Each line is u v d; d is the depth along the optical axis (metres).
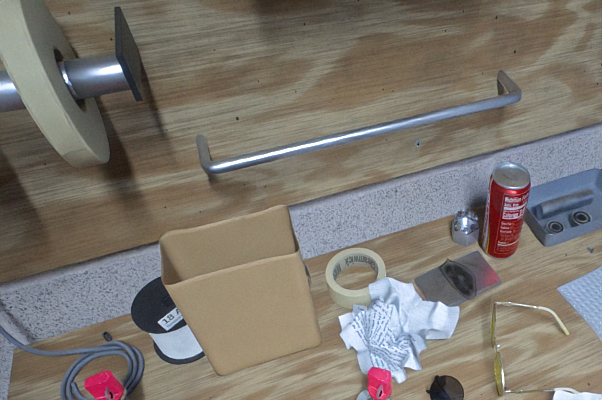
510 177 0.631
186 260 0.526
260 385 0.570
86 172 0.471
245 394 0.562
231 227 0.516
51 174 0.459
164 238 0.494
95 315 0.617
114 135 0.460
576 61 0.648
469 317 0.645
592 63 0.663
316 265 0.691
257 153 0.479
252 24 0.447
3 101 0.337
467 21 0.540
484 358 0.606
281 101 0.509
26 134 0.428
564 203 0.758
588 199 0.775
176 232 0.497
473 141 0.665
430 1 0.506
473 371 0.594
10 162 0.437
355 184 0.626
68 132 0.334
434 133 0.626
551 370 0.599
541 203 0.751
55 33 0.352
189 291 0.464
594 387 0.587
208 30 0.435
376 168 0.623
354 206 0.683
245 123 0.508
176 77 0.450
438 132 0.627
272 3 0.443
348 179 0.615
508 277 0.692
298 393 0.566
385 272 0.656
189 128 0.486
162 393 0.558
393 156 0.622
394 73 0.544
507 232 0.668
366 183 0.632
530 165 0.788
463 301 0.658
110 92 0.364
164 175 0.507
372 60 0.522
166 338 0.554
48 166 0.453
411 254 0.712
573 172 0.850
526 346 0.620
